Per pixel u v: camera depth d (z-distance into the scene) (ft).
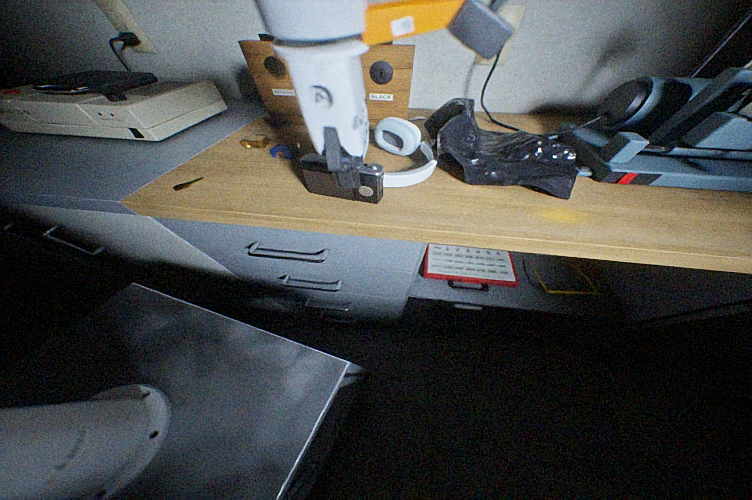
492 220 1.055
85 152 1.477
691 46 1.619
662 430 2.604
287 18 0.479
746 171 1.214
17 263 2.662
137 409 0.838
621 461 2.421
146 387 0.919
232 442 0.829
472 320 3.158
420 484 2.287
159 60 2.128
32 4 1.875
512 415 2.683
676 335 1.974
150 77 1.701
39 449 0.568
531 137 1.394
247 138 1.525
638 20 1.542
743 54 1.622
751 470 2.385
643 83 1.296
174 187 1.199
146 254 1.826
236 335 1.096
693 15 1.493
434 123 1.536
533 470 2.366
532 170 1.282
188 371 0.987
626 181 1.243
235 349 1.052
